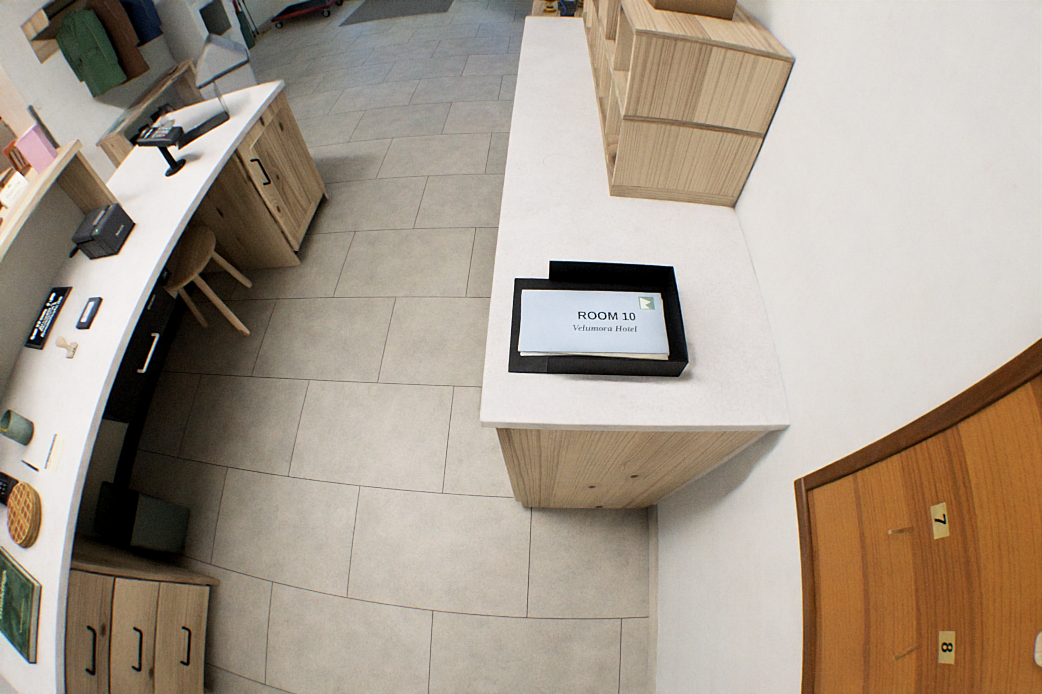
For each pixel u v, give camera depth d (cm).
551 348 63.7
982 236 23.3
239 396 160.1
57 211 97.3
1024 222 18.3
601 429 61.4
